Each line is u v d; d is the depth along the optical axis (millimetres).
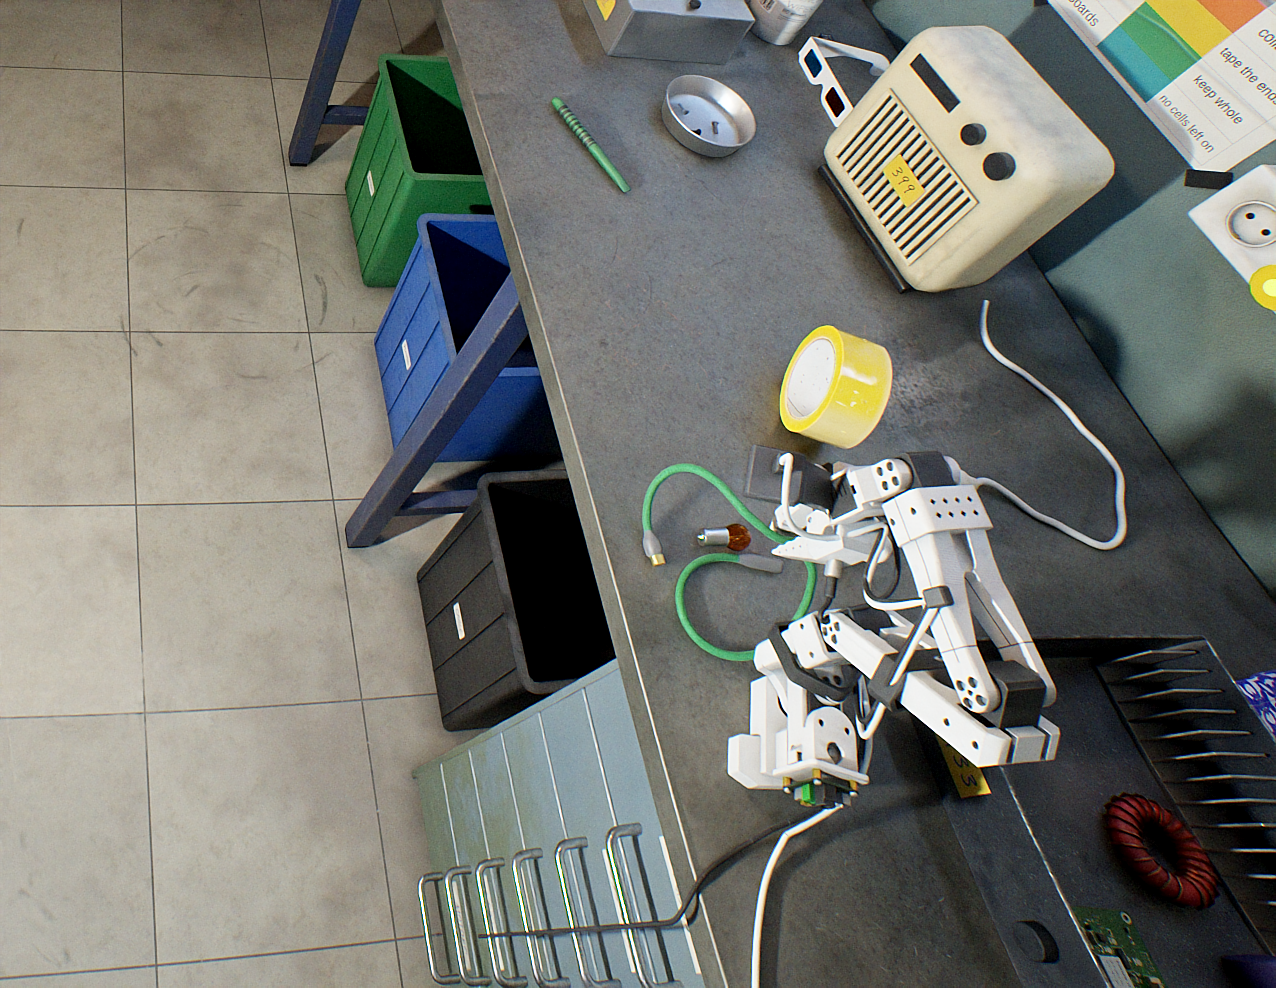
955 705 574
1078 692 800
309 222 2089
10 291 1881
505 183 1069
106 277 1933
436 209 1814
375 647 1576
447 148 2105
